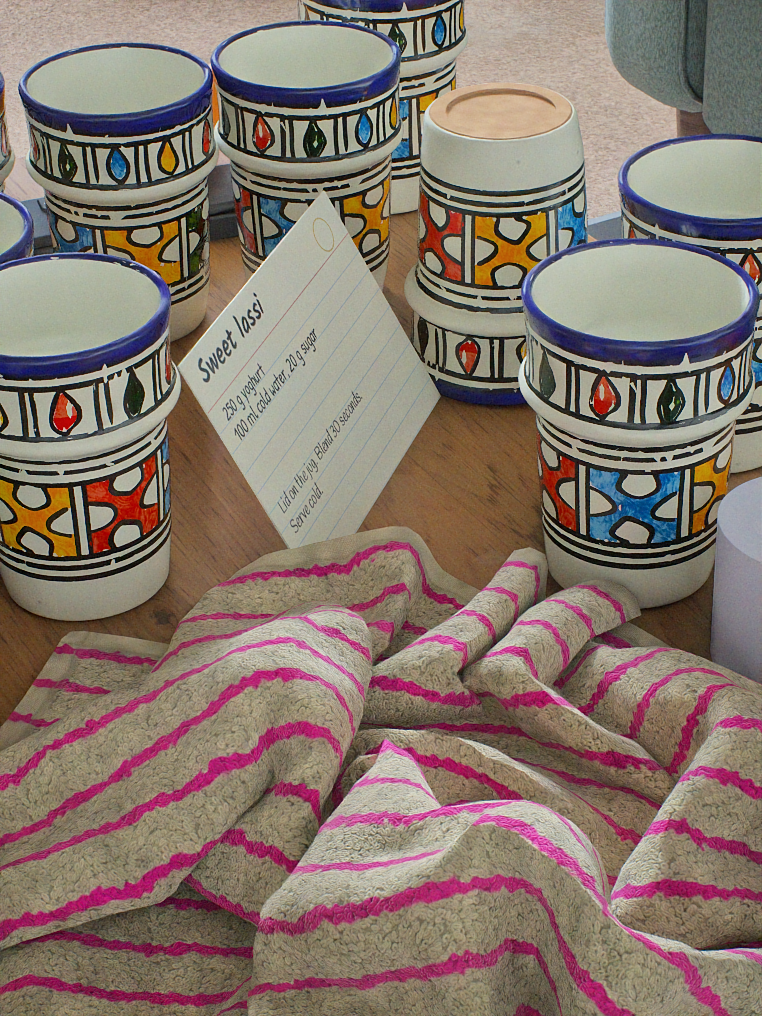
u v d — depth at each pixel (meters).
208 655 0.734
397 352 0.957
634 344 0.771
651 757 0.752
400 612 0.813
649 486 0.807
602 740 0.746
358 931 0.625
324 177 0.991
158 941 0.698
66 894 0.686
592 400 0.789
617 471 0.805
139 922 0.706
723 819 0.694
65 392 0.785
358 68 1.034
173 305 1.012
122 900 0.687
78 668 0.816
